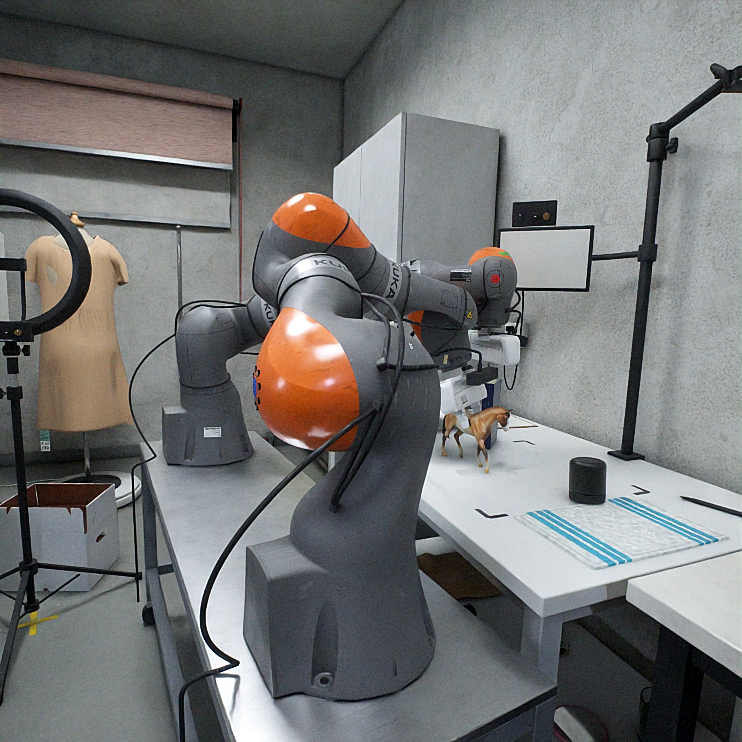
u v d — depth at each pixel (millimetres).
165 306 3281
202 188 3221
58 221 1491
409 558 627
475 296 1214
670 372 1203
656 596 591
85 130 2789
